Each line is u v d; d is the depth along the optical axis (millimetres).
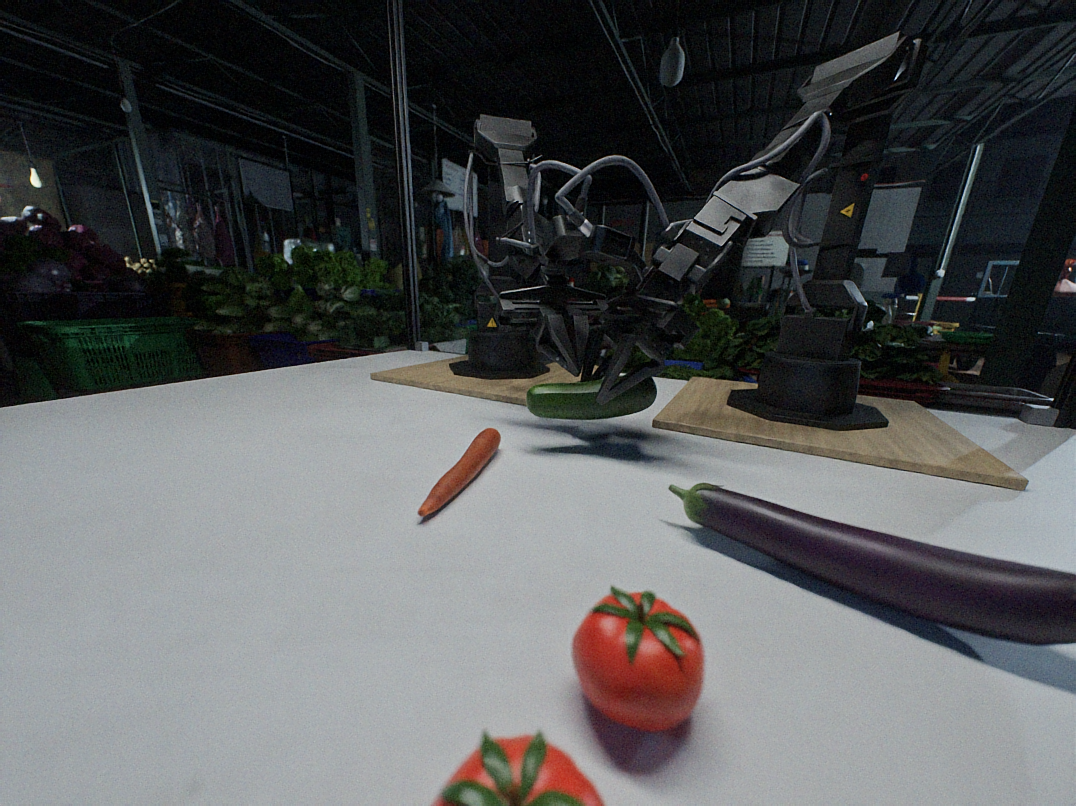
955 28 3084
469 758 127
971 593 213
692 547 304
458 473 370
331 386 758
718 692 193
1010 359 1848
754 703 188
